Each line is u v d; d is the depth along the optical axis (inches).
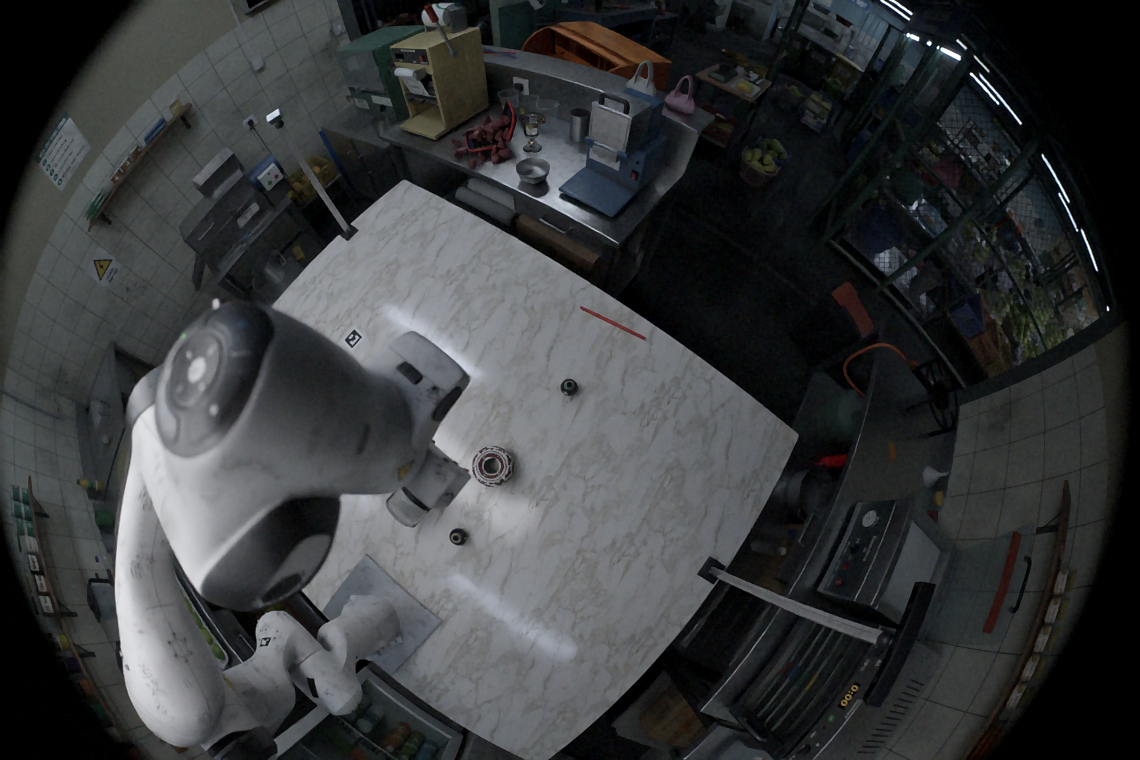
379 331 38.74
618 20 88.59
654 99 33.13
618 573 31.49
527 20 85.66
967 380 75.35
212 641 23.19
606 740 47.84
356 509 32.56
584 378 37.48
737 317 77.55
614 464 34.83
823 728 14.10
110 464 28.98
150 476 3.86
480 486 33.89
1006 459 20.59
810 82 139.29
